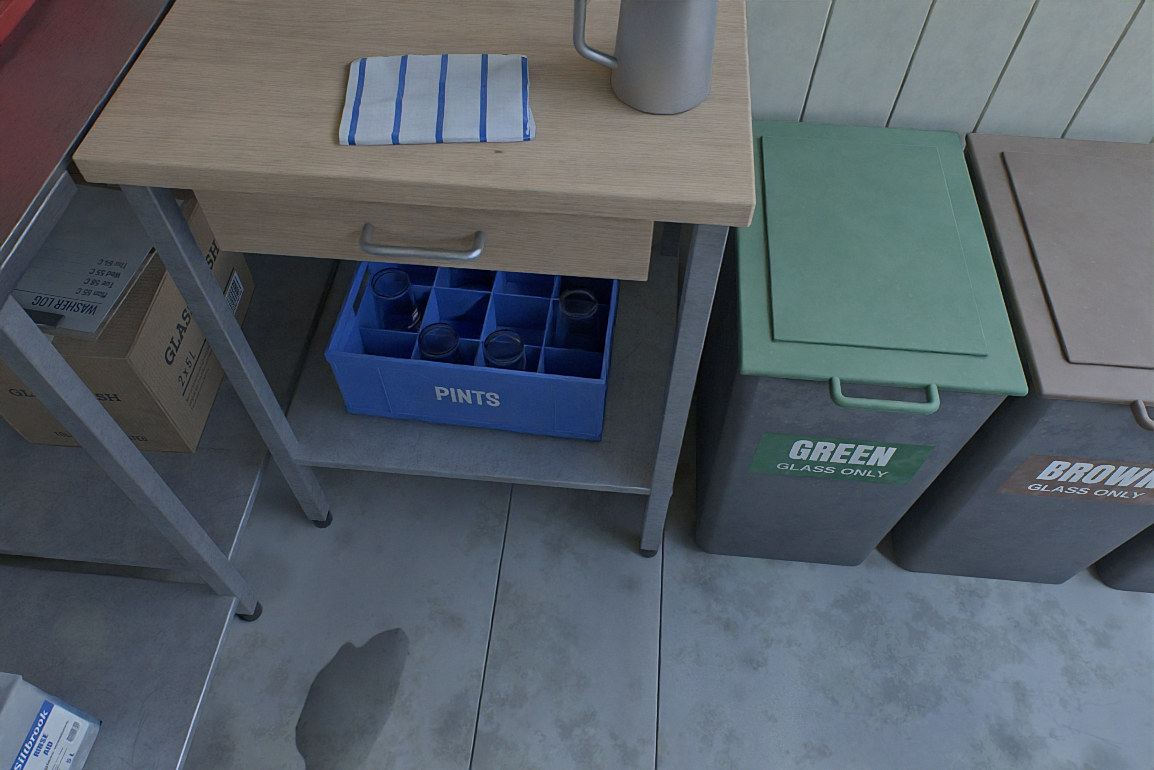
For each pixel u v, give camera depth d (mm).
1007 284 1143
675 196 821
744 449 1225
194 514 1400
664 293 1595
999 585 1531
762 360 1059
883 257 1155
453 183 833
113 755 1246
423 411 1388
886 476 1251
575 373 1433
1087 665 1447
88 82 924
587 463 1378
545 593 1520
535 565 1551
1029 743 1373
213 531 1382
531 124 878
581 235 908
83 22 992
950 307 1103
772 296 1114
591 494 1637
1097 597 1519
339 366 1311
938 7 1255
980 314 1104
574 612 1500
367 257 969
